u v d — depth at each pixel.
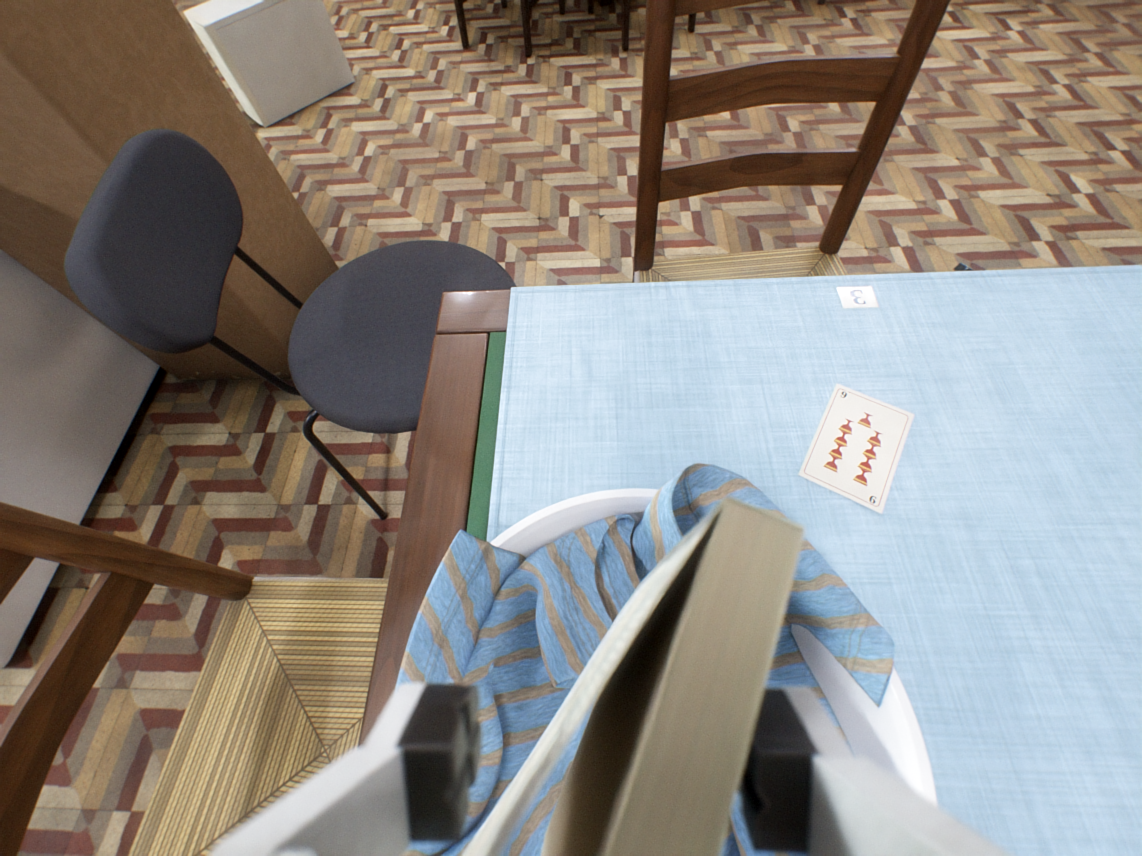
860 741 0.270
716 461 0.388
